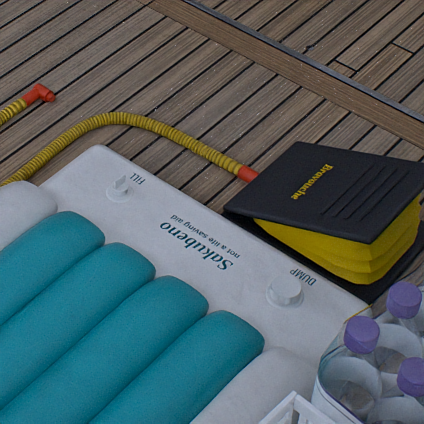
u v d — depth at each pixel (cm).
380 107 203.9
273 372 151.0
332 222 168.6
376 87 207.8
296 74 209.8
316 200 174.7
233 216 181.6
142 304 158.3
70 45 213.9
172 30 218.2
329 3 226.0
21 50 212.4
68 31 217.0
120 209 176.9
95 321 158.2
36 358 152.2
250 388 148.8
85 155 185.6
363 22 221.9
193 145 192.8
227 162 189.5
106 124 197.5
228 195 186.9
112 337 154.0
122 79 207.3
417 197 174.9
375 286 172.0
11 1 223.3
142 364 153.1
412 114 202.7
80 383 148.5
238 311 163.2
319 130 199.0
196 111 201.6
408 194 169.8
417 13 224.5
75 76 207.5
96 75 207.9
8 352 151.7
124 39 215.7
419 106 204.4
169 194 179.6
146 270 165.5
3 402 148.2
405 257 176.4
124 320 156.2
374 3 226.5
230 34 217.8
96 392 148.5
